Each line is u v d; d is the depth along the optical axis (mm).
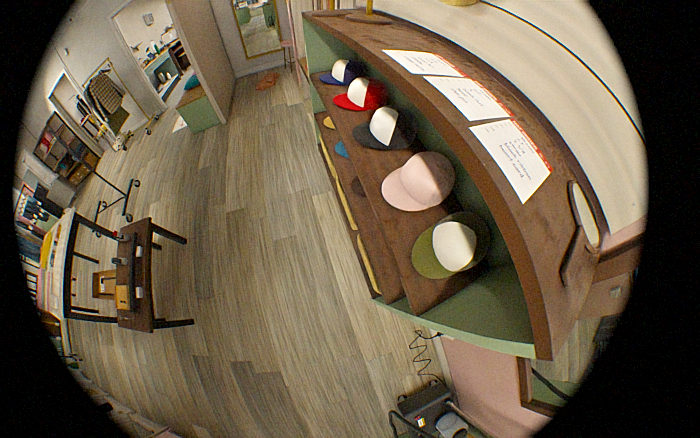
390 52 268
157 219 1276
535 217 108
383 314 944
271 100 2020
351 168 966
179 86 2791
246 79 2414
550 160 145
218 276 1065
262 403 609
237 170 1509
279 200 1354
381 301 761
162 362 627
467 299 300
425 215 501
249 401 605
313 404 631
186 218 1286
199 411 456
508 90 247
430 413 392
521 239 103
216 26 1589
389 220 500
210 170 1527
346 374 752
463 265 358
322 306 988
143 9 1381
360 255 1048
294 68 2470
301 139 1654
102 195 1454
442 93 199
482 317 191
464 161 165
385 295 657
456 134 165
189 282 1023
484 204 410
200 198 1380
